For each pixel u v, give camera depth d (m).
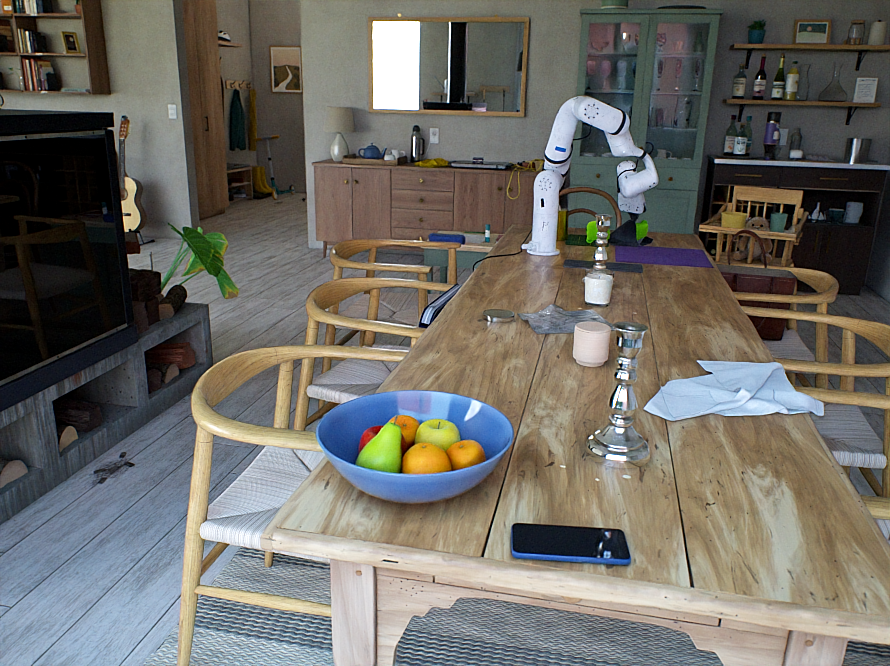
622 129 2.625
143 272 3.275
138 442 2.926
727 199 5.411
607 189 5.593
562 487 1.142
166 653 1.825
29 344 2.398
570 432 1.331
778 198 3.849
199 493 1.549
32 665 1.790
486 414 1.207
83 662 1.801
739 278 2.860
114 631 1.906
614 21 5.245
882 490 1.988
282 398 1.947
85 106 6.716
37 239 2.393
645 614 1.044
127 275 2.856
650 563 0.962
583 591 0.930
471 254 3.903
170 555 2.222
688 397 1.483
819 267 5.386
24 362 2.384
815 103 5.284
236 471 2.722
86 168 2.590
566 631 1.937
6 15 6.335
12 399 2.333
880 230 5.553
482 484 1.145
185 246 6.603
